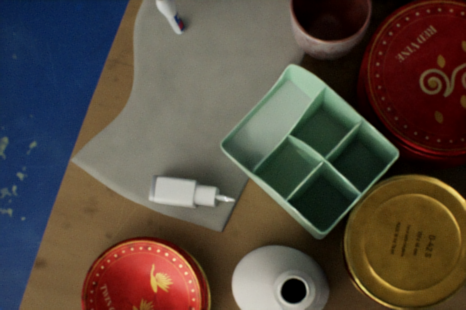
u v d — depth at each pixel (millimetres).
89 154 836
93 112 845
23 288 1585
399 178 721
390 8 836
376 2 839
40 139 1629
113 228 825
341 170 811
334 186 809
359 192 710
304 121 789
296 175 813
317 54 776
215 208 817
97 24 1657
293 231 809
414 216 717
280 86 824
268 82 832
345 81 828
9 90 1651
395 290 709
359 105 821
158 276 768
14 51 1664
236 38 840
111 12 1658
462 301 785
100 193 831
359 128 756
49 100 1640
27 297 821
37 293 821
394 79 747
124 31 856
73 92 1638
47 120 1634
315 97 728
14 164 1625
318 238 792
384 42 754
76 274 821
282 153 817
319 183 811
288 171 814
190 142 828
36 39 1663
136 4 860
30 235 1600
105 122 843
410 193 720
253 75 834
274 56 835
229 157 815
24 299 821
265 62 835
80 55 1649
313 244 806
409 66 748
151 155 829
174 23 811
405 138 737
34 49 1660
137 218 824
